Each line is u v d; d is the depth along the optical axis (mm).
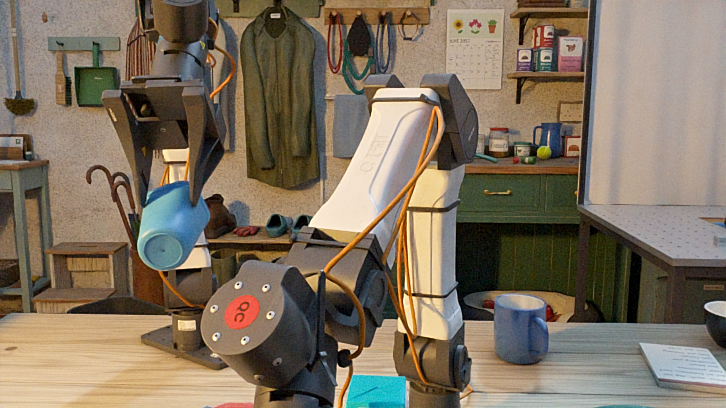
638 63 2361
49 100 3126
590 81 2351
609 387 879
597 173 2436
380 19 2942
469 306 2850
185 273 953
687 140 2404
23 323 1121
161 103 620
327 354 431
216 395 851
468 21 2976
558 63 2843
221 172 3153
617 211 2292
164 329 1067
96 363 952
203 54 687
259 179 3021
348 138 3008
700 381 880
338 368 938
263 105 2910
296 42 2886
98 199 3200
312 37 2893
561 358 978
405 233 663
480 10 2966
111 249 3059
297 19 2937
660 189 2434
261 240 2846
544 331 908
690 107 2382
